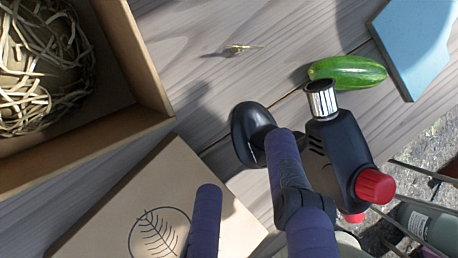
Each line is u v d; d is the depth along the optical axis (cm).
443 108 44.8
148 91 19.6
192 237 13.9
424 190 185.9
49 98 22.1
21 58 21.1
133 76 22.1
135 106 25.3
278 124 34.0
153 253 28.2
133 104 26.7
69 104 23.1
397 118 41.4
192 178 28.5
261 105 31.8
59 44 21.8
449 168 183.8
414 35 38.9
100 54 25.5
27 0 21.4
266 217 35.4
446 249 155.8
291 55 33.3
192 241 13.7
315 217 9.2
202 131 30.6
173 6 27.6
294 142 13.7
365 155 20.8
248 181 33.6
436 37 40.5
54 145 21.7
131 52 18.7
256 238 32.5
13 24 20.1
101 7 20.9
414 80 40.2
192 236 13.9
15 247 25.7
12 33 20.8
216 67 30.1
